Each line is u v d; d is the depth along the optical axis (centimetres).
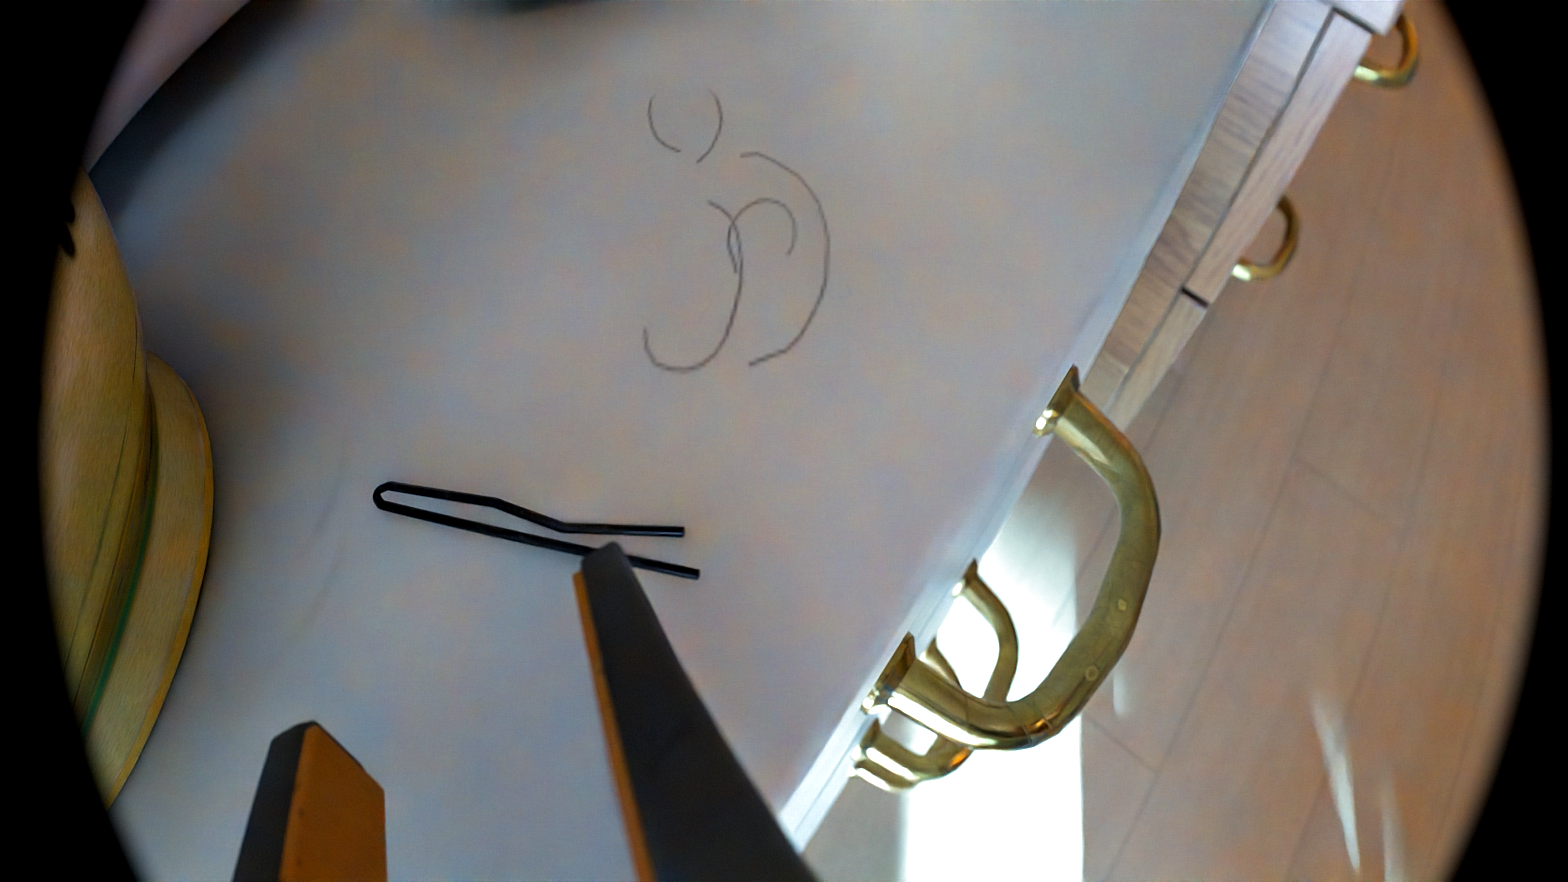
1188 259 33.3
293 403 9.2
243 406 9.2
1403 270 103.4
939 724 15.5
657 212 10.1
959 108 10.5
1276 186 27.8
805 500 8.1
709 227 9.9
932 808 77.8
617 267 9.7
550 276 9.7
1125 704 80.7
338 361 9.4
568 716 7.2
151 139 12.4
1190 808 75.2
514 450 8.6
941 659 46.1
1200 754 77.5
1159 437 94.5
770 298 9.3
